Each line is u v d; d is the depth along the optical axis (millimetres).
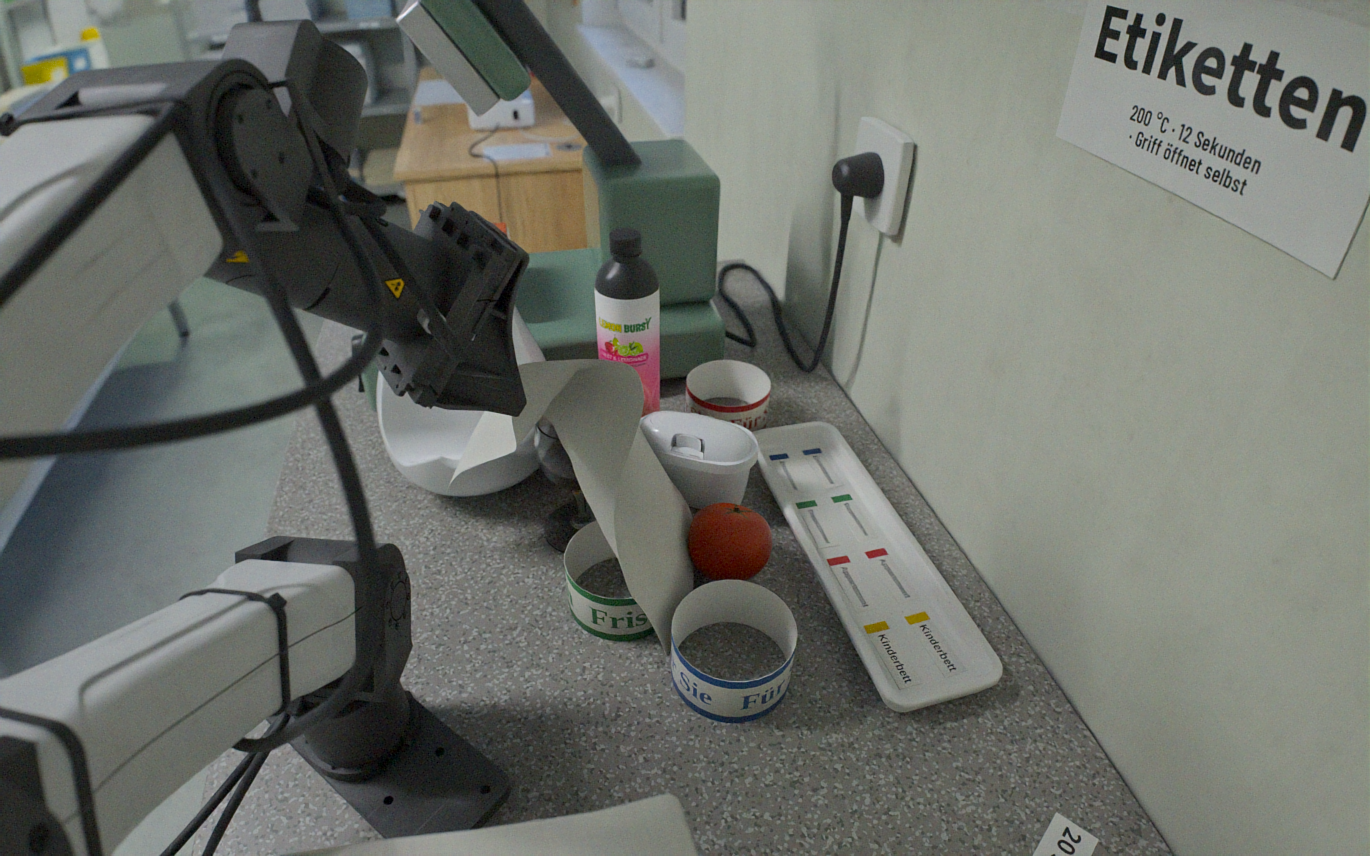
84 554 1754
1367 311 275
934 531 618
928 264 609
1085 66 407
